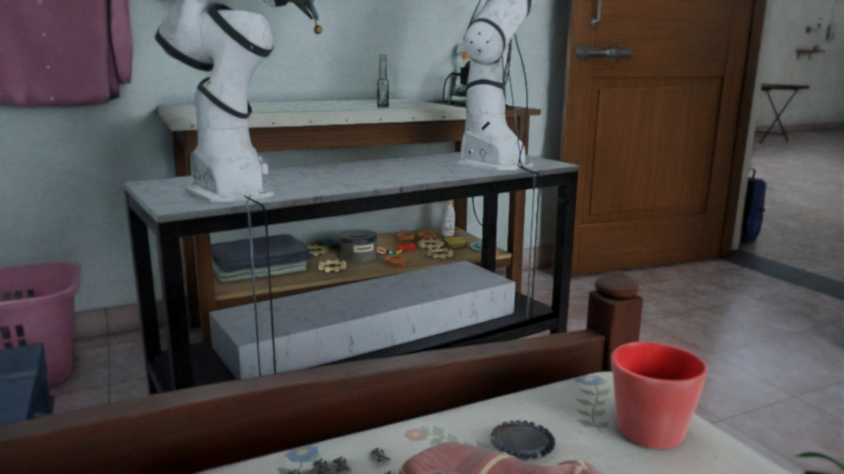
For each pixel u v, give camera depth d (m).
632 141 2.835
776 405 1.847
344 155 2.504
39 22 1.919
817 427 1.739
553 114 2.878
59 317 1.870
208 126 1.398
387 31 2.456
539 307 1.974
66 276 2.104
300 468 0.717
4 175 2.036
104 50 2.008
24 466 0.680
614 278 0.999
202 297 1.898
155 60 2.139
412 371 0.863
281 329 1.558
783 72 8.372
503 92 1.801
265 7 2.246
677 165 2.951
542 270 3.000
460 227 2.723
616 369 0.754
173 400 0.746
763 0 2.916
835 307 2.579
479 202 2.825
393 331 1.693
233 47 1.339
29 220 2.096
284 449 0.809
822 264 3.117
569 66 2.637
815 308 2.567
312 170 1.717
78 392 1.891
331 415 0.826
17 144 2.030
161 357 1.631
